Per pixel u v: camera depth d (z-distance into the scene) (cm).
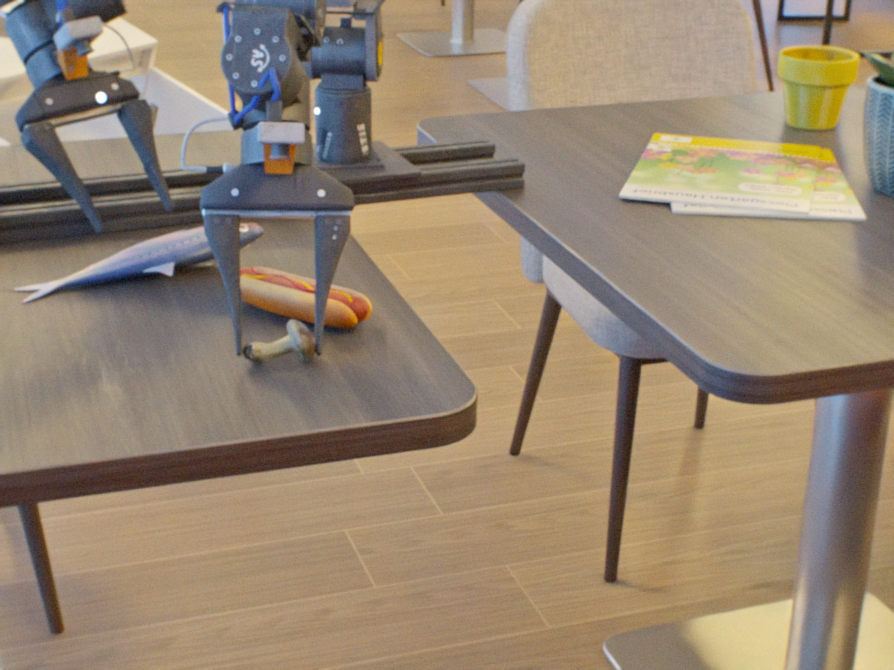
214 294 138.9
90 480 108.4
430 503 255.2
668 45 250.8
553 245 155.9
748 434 281.3
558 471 266.6
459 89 539.4
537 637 218.3
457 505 254.6
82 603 225.3
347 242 153.1
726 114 204.7
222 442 110.7
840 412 182.5
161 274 143.7
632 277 144.4
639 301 138.5
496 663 212.2
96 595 227.4
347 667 210.9
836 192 170.0
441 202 413.6
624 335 216.6
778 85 551.2
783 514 253.0
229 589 229.4
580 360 312.8
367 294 139.4
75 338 128.8
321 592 228.9
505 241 383.4
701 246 153.2
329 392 119.1
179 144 187.2
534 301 344.2
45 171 175.5
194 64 572.9
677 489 260.8
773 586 232.0
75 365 123.4
